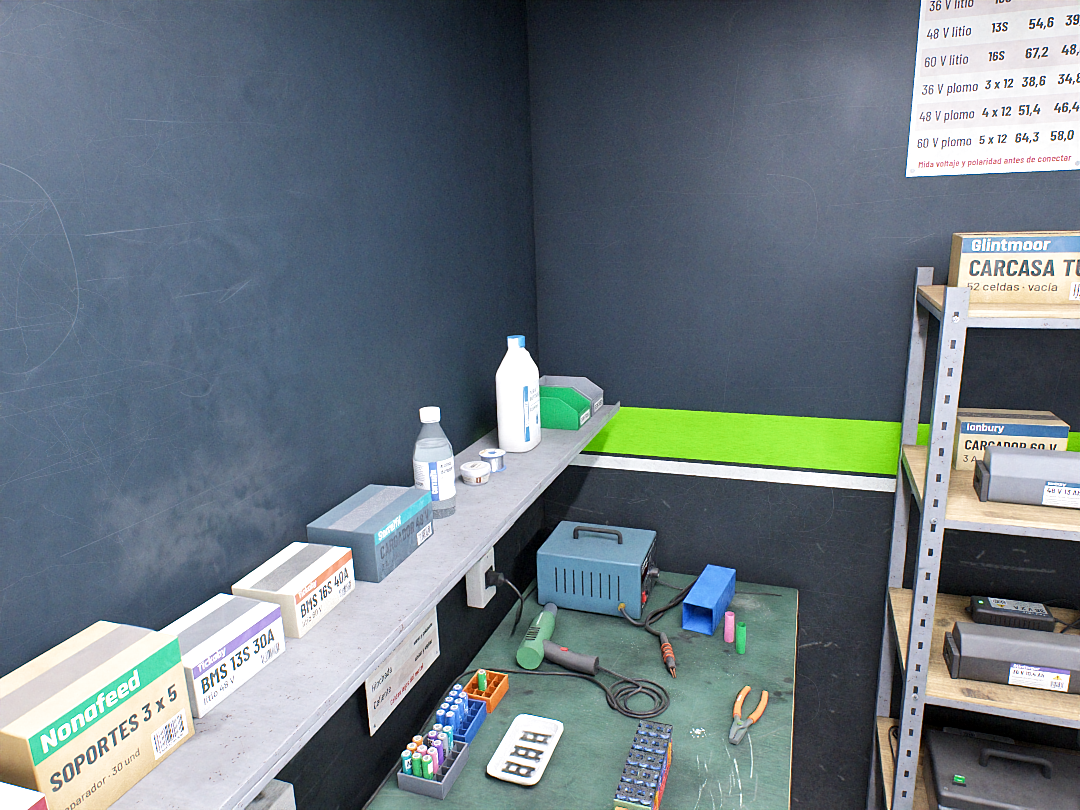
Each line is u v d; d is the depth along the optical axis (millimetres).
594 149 1881
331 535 1027
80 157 751
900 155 1659
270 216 1019
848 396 1824
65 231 740
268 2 992
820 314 1799
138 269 823
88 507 781
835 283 1770
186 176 879
